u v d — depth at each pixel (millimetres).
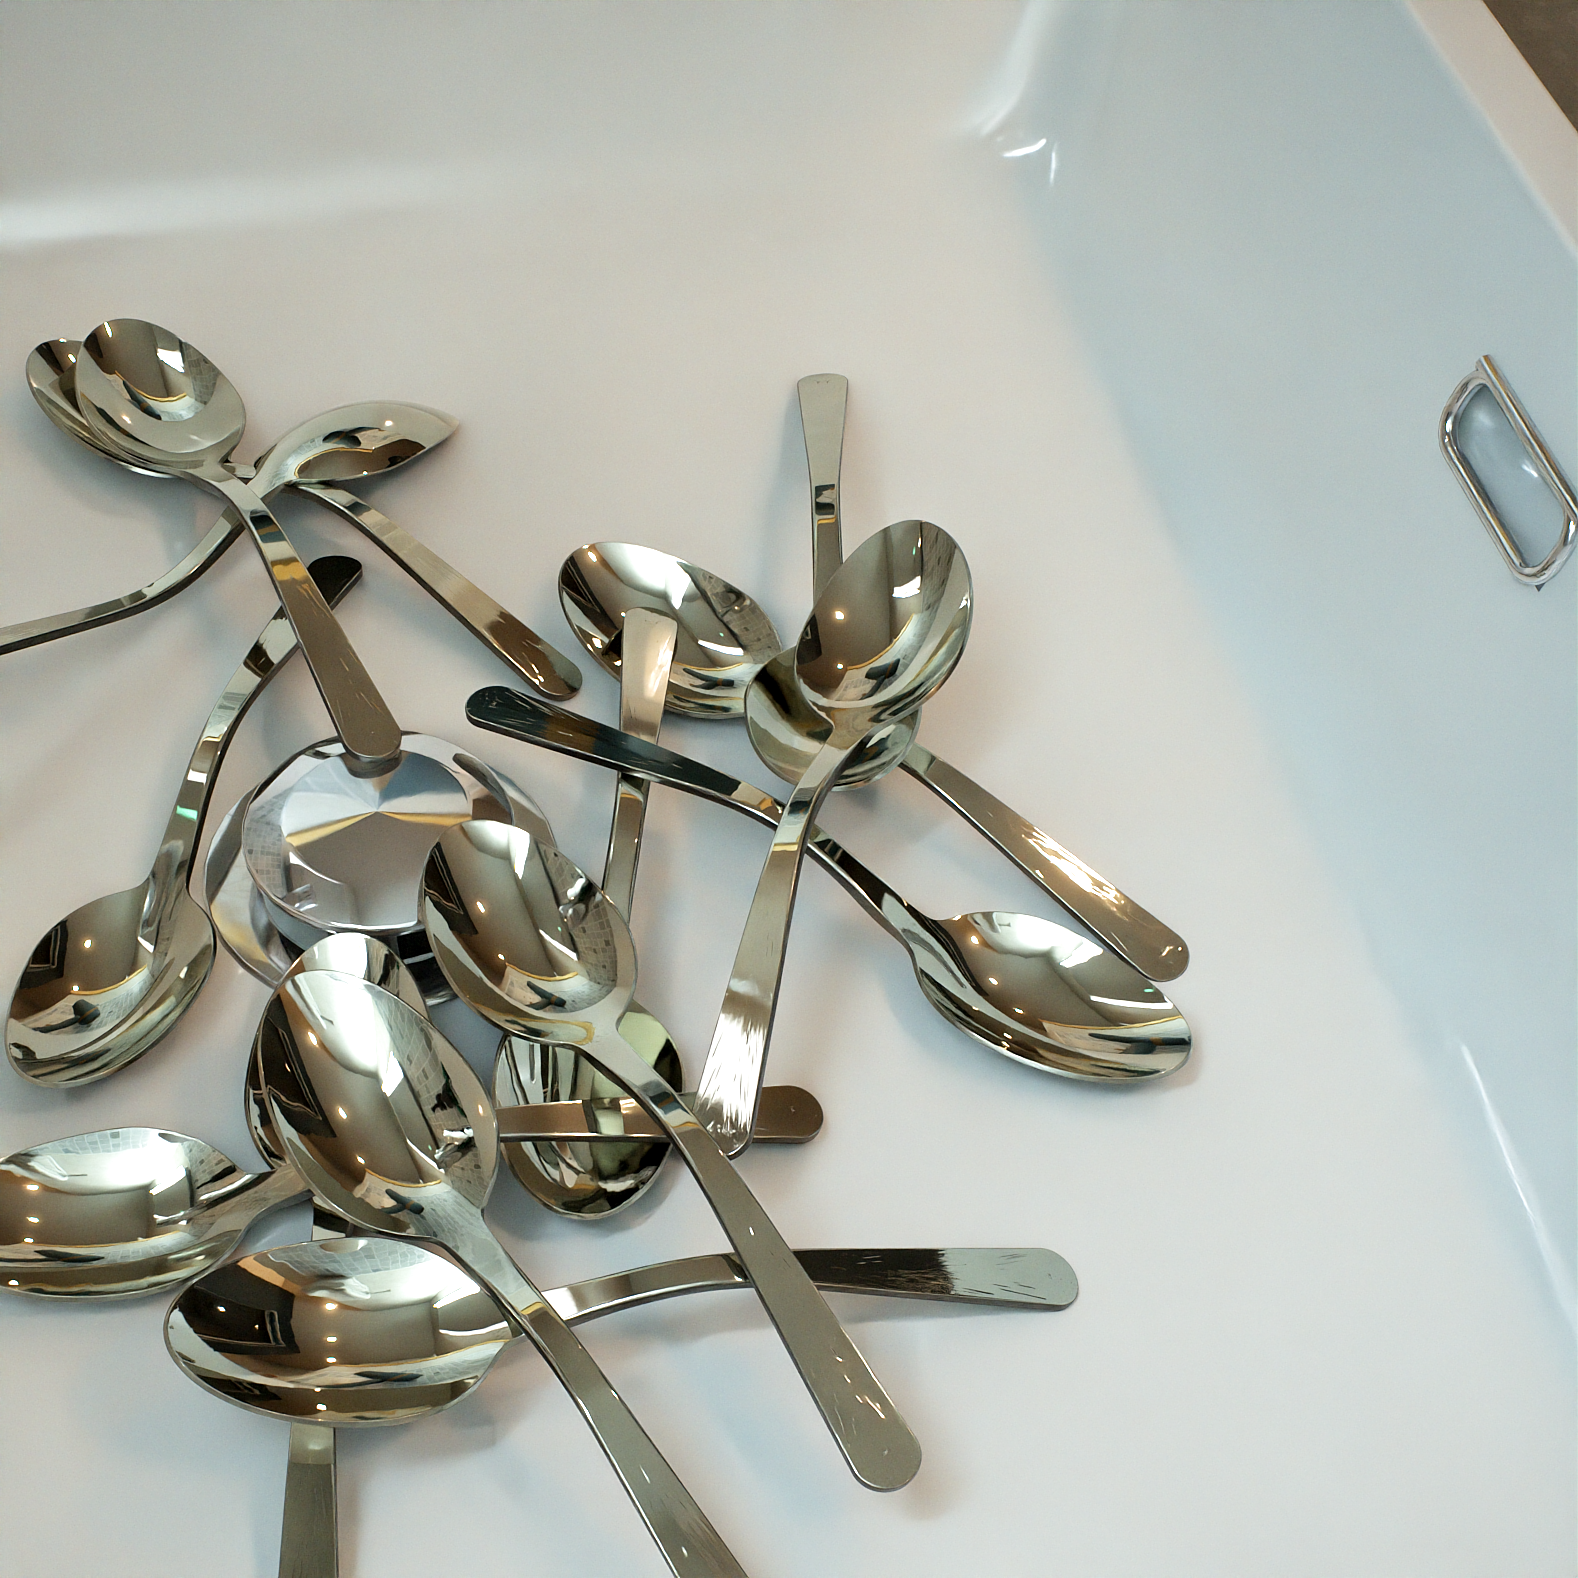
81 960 450
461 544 523
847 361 561
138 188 571
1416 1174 429
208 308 567
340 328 564
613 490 534
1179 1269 417
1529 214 446
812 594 515
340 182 578
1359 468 485
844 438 545
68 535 522
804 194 592
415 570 502
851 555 484
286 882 449
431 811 458
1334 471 492
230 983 452
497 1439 396
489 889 450
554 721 468
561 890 448
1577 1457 396
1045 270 578
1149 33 564
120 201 571
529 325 566
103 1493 389
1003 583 518
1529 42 515
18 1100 434
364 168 578
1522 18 521
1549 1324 409
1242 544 513
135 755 485
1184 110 549
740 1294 413
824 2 579
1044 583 518
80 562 517
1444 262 466
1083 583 518
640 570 507
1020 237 585
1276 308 513
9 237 570
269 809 459
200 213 575
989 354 563
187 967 447
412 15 564
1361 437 485
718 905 465
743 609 502
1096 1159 431
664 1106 405
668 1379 403
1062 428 547
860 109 592
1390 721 471
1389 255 481
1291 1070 442
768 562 521
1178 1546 387
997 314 571
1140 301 556
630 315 569
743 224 588
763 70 584
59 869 466
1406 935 455
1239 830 477
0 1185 415
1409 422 472
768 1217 393
